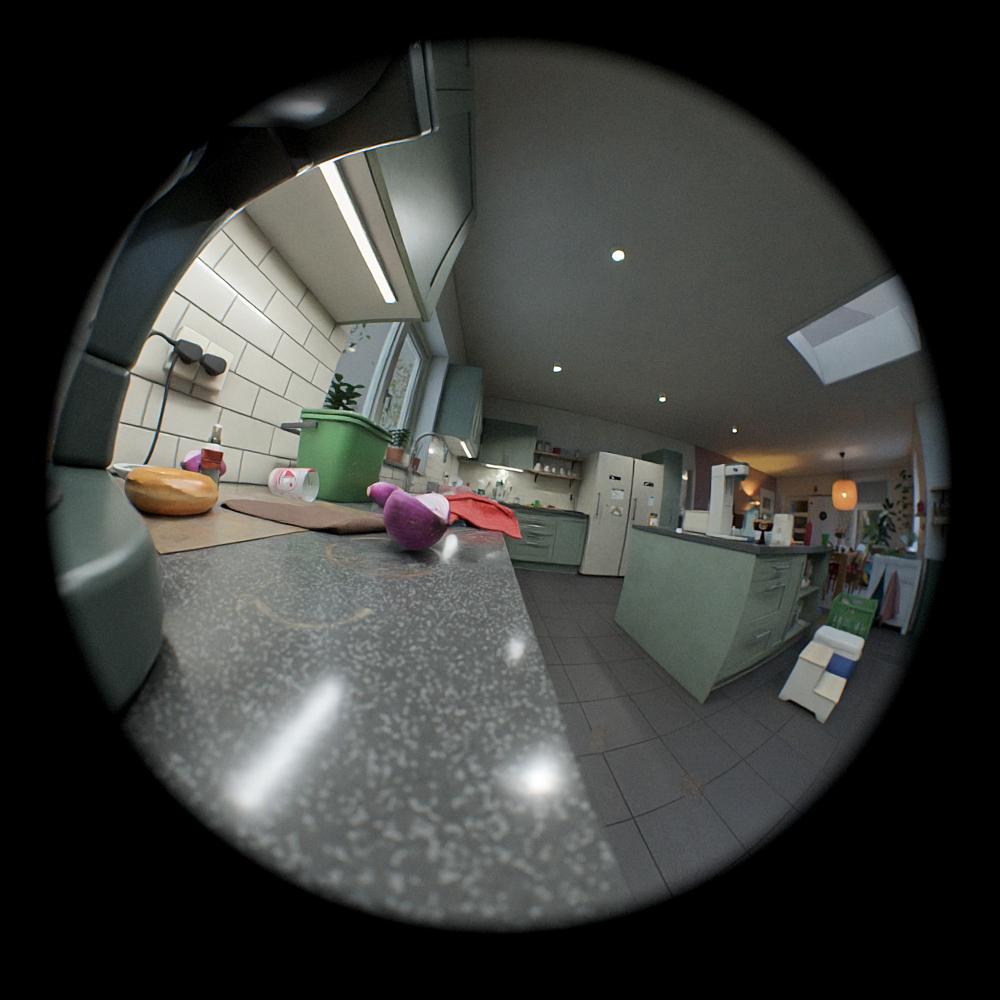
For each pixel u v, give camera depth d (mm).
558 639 1334
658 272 932
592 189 534
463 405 1859
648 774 309
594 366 2278
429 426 1776
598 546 2872
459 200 386
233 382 252
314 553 137
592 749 481
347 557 149
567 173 474
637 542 1586
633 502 2930
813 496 2474
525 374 2753
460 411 1855
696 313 1114
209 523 102
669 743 417
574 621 1604
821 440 1515
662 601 1160
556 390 3036
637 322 1463
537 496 3532
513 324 1856
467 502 509
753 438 2562
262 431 360
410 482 1145
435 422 1836
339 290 375
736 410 2093
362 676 51
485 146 364
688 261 746
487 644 85
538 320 1749
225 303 163
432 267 435
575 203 647
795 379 1054
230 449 281
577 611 1790
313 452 395
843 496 1266
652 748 420
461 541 286
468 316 1808
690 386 2056
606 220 703
